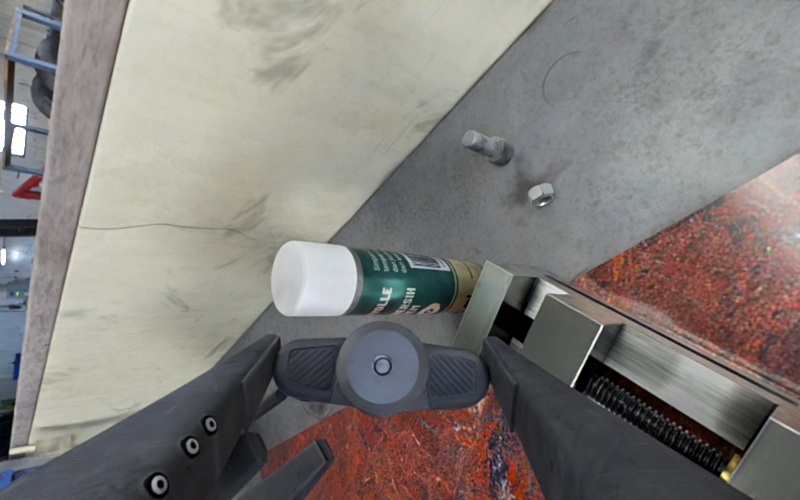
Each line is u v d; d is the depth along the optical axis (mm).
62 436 1308
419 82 507
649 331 323
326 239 760
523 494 423
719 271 319
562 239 419
